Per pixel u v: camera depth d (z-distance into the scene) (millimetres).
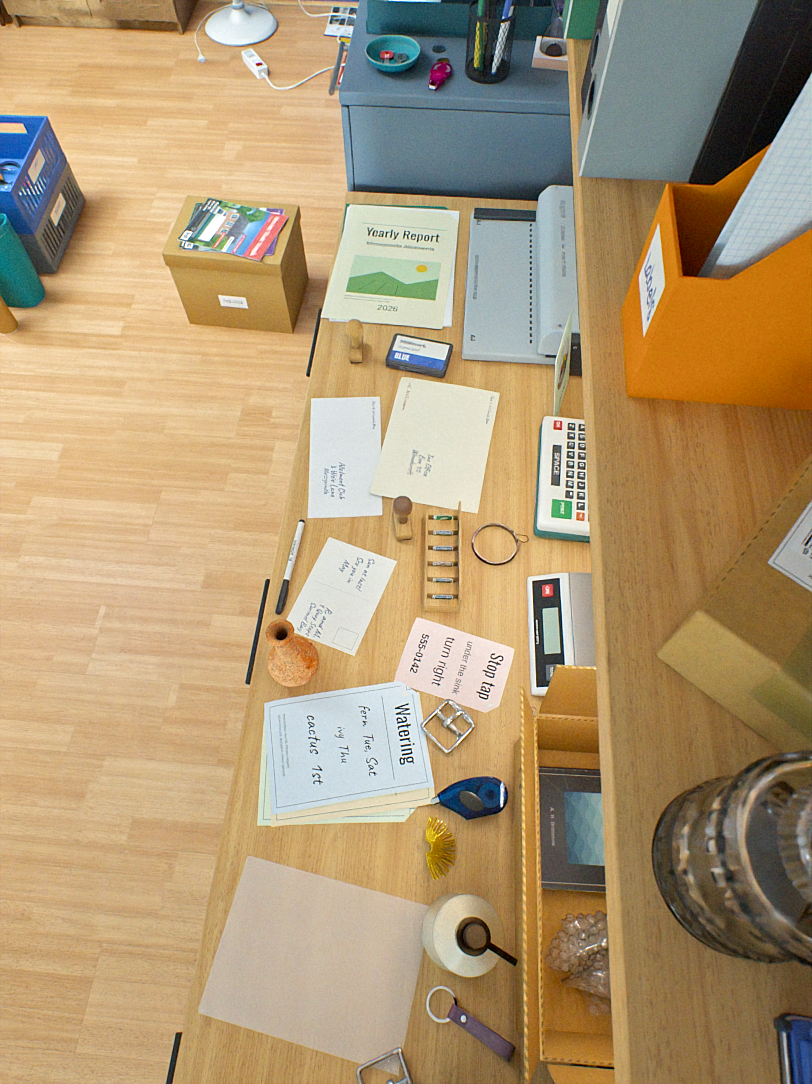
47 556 1936
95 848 1582
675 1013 329
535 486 1023
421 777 827
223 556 1933
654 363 473
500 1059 700
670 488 468
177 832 1597
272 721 860
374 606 934
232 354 2286
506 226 1261
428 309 1189
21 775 1659
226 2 3352
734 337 445
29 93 2999
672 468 475
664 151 598
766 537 370
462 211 1315
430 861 775
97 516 1997
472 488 1018
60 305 2396
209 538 1961
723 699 389
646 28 517
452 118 1230
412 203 1327
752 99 539
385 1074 695
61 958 1481
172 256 2099
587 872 757
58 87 3019
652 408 500
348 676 889
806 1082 299
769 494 465
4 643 1816
